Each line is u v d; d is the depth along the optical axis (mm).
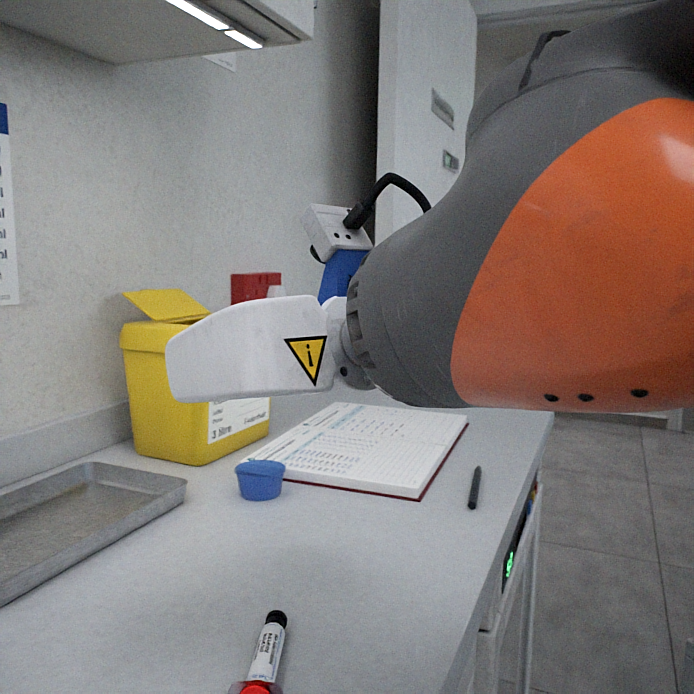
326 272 383
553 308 223
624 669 1802
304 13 744
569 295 218
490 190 242
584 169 216
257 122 1256
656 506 2967
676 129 212
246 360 321
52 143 809
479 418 1106
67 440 843
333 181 1609
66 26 734
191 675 432
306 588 545
